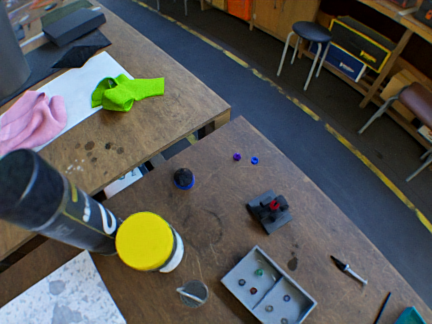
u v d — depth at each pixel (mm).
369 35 1276
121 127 424
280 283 282
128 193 352
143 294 274
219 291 279
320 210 338
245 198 350
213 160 385
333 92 1604
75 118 440
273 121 1428
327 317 255
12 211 126
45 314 244
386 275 279
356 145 1340
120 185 915
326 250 305
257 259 300
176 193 353
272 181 365
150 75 509
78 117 441
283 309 263
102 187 364
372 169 1246
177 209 340
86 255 296
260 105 1502
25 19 865
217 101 459
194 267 296
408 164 1268
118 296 271
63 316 247
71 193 187
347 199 1147
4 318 230
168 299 272
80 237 210
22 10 986
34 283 267
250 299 272
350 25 1340
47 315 244
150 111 445
